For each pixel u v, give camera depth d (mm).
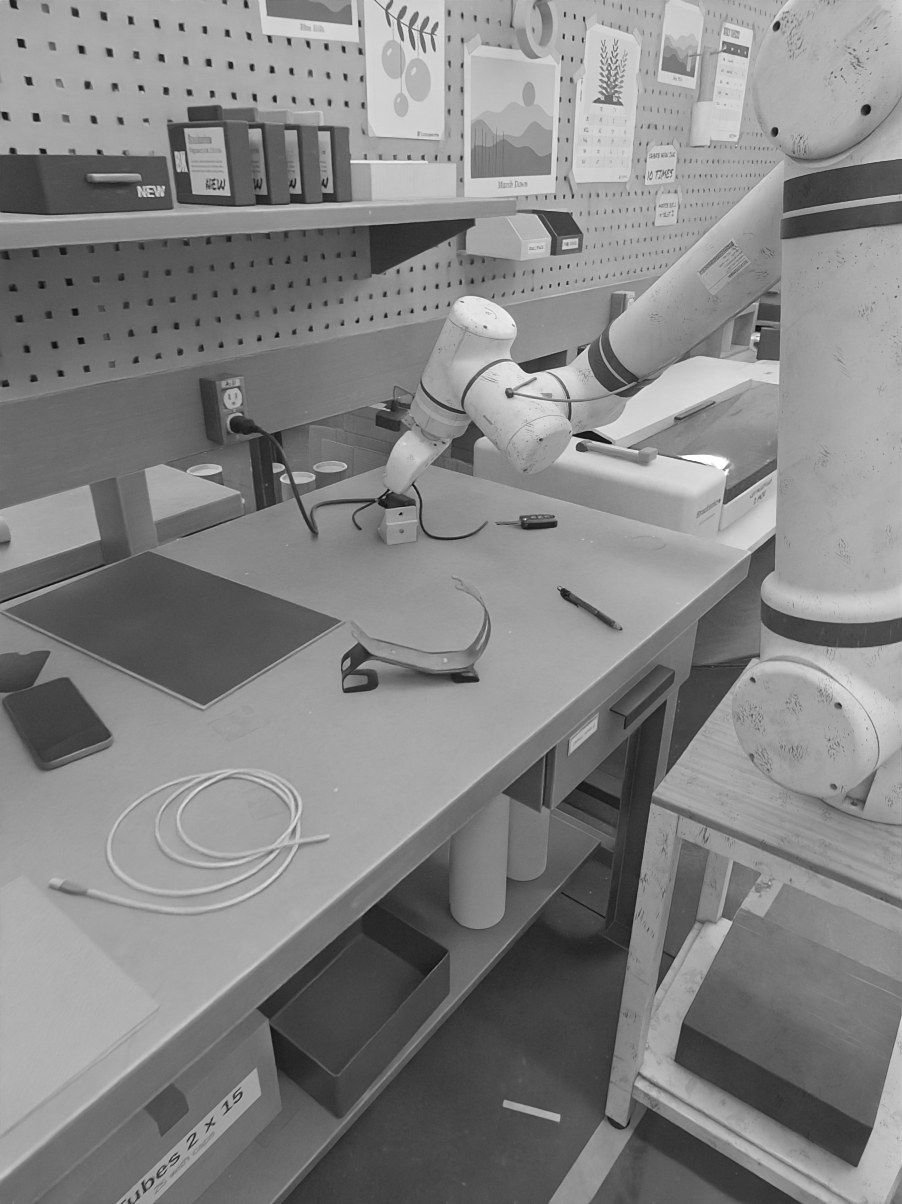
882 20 631
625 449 1706
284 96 1274
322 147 1142
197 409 1318
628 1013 1272
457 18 1500
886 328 730
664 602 1174
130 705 946
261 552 1319
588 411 1211
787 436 815
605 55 1870
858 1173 1206
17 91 994
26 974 629
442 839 813
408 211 1166
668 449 1714
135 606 1148
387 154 1467
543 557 1307
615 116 1970
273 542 1354
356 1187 1324
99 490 1297
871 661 825
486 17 1554
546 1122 1415
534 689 978
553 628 1107
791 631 852
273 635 1079
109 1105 560
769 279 976
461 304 1159
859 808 1041
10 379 1086
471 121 1602
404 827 774
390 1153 1369
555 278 1981
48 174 845
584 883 1886
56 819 781
